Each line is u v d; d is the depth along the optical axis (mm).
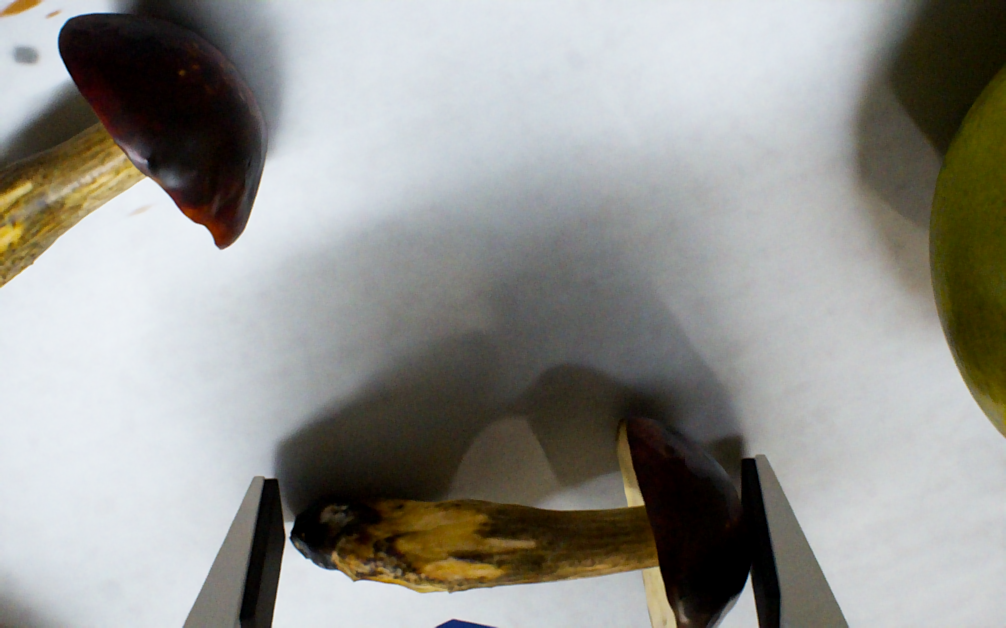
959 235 238
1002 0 269
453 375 289
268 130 276
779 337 287
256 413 292
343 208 280
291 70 272
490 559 277
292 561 301
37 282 284
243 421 292
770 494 279
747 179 278
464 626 229
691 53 271
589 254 282
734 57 272
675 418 292
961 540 299
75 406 291
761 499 279
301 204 280
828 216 280
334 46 271
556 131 276
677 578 262
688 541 262
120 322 286
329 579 302
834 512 297
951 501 297
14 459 294
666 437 272
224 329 287
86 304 285
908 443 293
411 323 286
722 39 271
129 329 287
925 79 273
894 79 273
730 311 285
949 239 241
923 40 271
